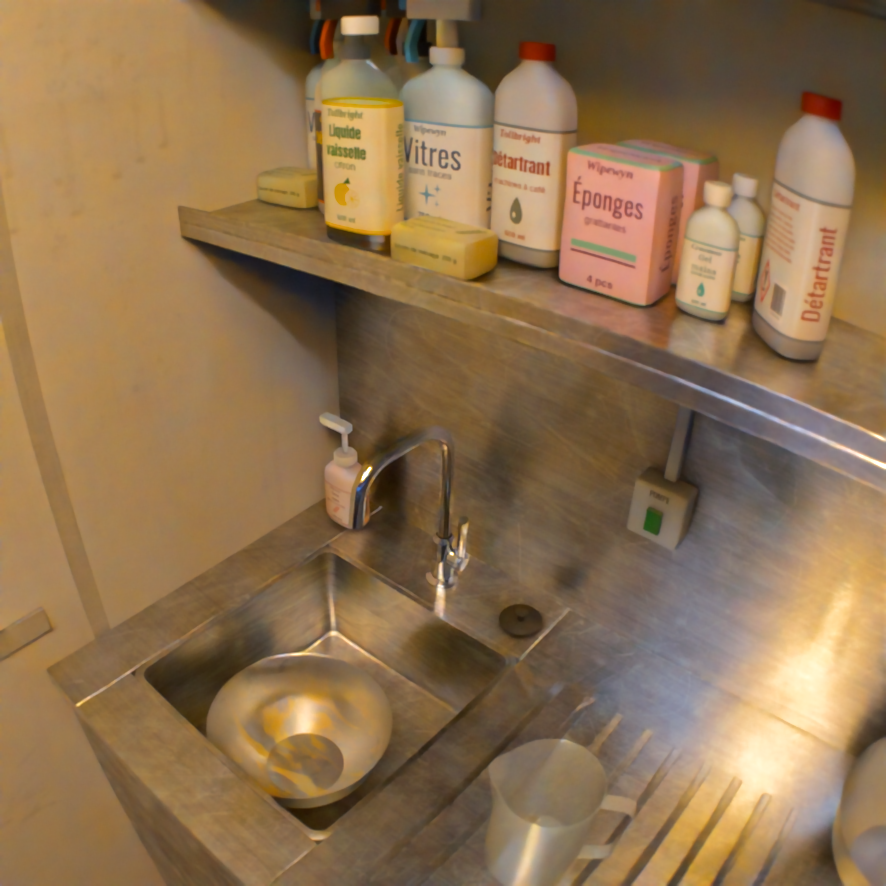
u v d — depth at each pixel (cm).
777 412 46.5
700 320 60.2
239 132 87.4
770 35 54.6
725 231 55.5
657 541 84.9
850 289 60.6
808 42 52.3
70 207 74.9
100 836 115.5
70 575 93.6
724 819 73.7
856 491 67.3
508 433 99.3
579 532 97.7
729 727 84.9
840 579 72.1
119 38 69.9
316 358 113.9
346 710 107.7
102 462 91.5
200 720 109.1
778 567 77.8
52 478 86.3
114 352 87.0
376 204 70.2
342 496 117.2
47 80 66.1
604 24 65.8
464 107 66.5
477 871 71.4
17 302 74.4
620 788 79.2
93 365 85.4
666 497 81.5
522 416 96.4
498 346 94.3
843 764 77.0
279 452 115.6
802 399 49.0
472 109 66.4
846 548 70.3
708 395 50.0
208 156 85.6
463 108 66.5
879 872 62.5
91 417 87.8
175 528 105.1
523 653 98.1
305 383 114.2
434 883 70.5
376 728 102.9
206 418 102.1
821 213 47.0
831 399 49.0
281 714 108.3
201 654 103.9
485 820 76.8
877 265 57.4
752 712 86.4
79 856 113.0
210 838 75.0
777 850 68.6
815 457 45.6
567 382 89.2
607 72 68.4
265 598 110.1
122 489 95.5
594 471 91.9
